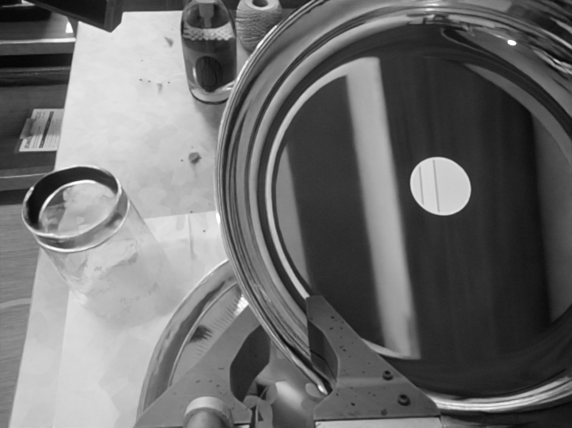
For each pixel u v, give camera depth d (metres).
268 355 0.188
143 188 0.387
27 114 1.345
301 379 0.293
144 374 0.288
